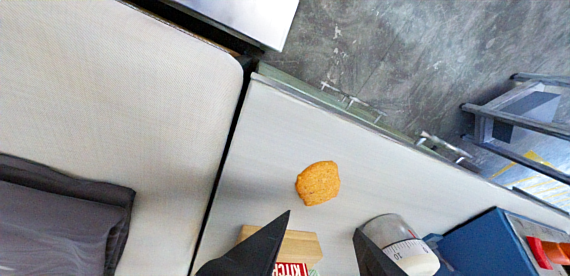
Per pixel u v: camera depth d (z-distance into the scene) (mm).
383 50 885
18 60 83
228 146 1074
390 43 868
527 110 924
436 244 255
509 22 868
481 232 224
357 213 200
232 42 796
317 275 291
